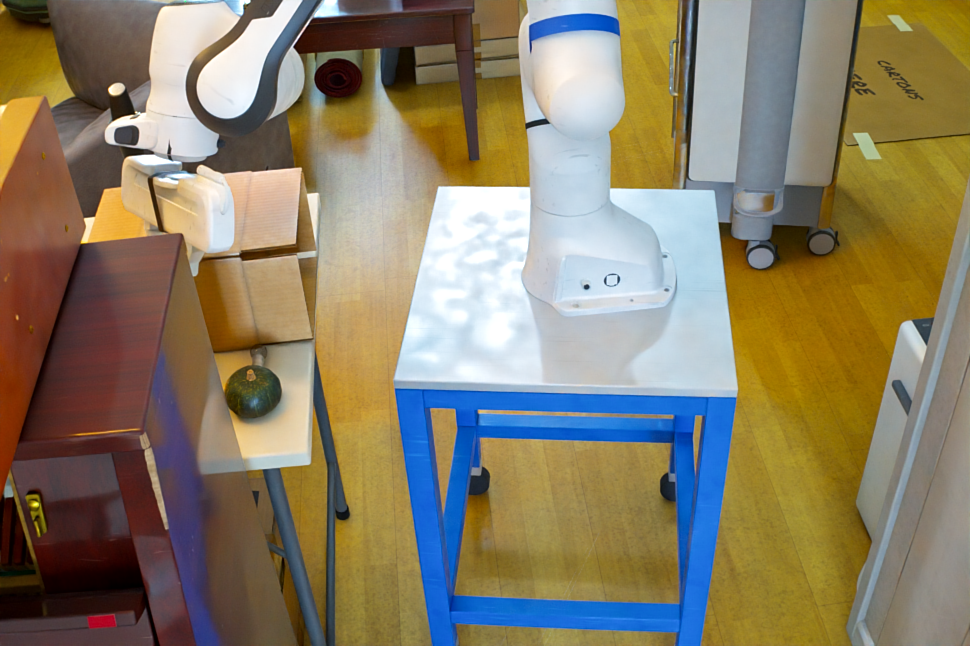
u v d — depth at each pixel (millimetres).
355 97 3585
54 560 949
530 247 1559
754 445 2307
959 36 3776
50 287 956
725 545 2107
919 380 1542
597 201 1476
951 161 3133
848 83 2484
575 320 1528
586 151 1434
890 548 1732
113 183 2064
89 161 1997
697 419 2376
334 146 3346
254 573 1263
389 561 2119
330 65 3745
